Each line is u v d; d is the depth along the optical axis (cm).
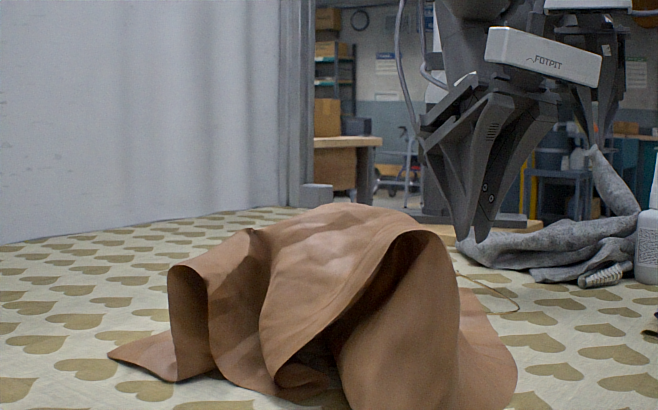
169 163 100.7
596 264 61.4
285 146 115.7
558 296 58.7
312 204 114.0
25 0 79.0
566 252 65.4
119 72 91.0
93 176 89.8
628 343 45.3
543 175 548.8
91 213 90.3
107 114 90.2
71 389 37.2
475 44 55.8
